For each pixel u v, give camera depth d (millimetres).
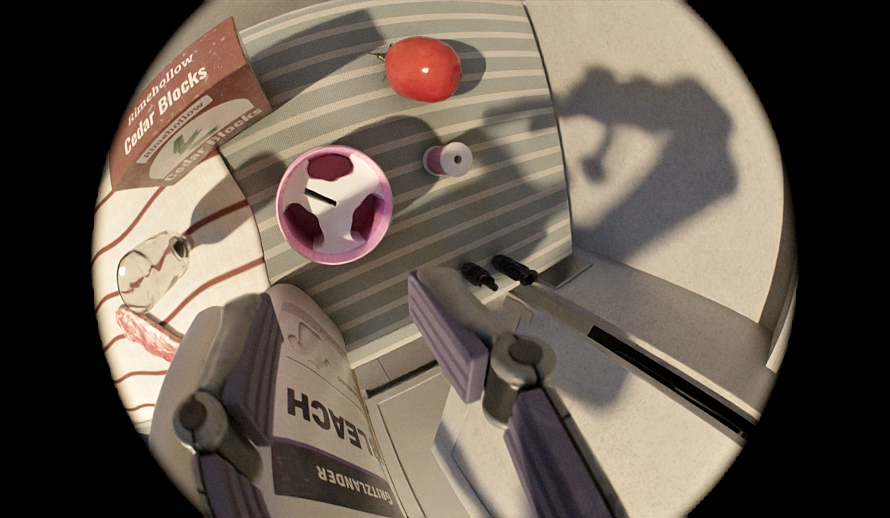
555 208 326
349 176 175
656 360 214
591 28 220
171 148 98
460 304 59
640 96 221
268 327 54
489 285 251
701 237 221
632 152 269
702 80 139
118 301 130
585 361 260
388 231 248
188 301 180
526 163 289
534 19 279
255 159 180
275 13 245
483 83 240
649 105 217
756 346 136
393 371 1414
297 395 111
